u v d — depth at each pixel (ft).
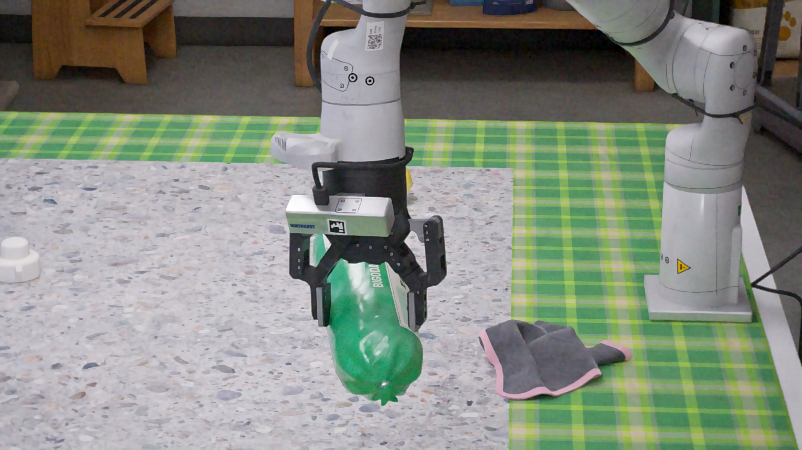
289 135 5.871
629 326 7.767
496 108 20.429
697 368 7.389
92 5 22.253
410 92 20.981
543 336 7.379
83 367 7.382
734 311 7.797
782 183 18.181
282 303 7.977
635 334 7.692
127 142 9.999
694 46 7.548
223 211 9.015
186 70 21.783
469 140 10.040
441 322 7.794
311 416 6.988
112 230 8.777
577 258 8.468
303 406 7.065
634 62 22.127
